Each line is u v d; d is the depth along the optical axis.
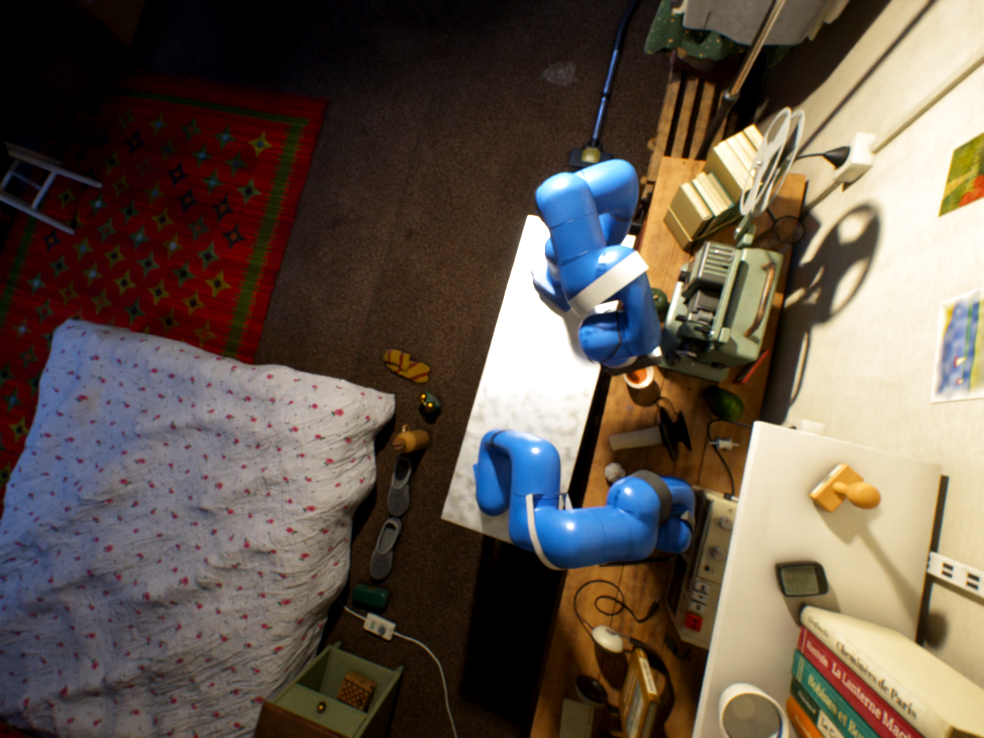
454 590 1.838
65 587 1.641
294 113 2.285
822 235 0.996
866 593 0.524
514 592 1.797
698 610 0.872
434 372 1.978
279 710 1.431
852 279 0.835
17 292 2.450
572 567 0.592
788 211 1.121
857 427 0.720
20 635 1.683
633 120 1.974
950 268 0.604
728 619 0.545
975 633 0.457
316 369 2.080
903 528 0.526
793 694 0.515
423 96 2.175
